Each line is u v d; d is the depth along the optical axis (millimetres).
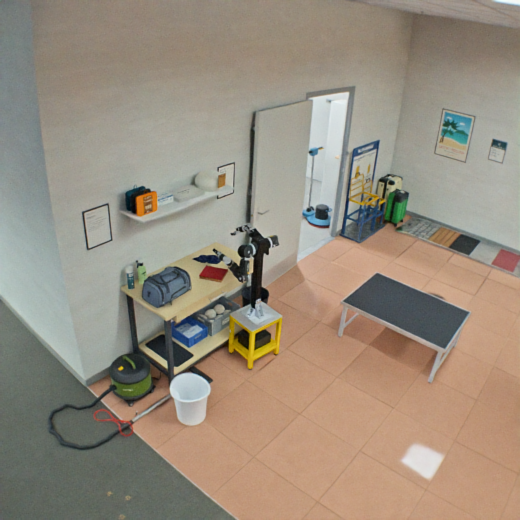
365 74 5735
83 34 2748
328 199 7165
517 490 3064
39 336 4330
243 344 4284
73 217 3231
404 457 3395
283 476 3237
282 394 3977
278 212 5104
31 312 4269
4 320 4615
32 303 4140
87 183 3221
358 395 3989
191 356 4086
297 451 3443
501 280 5827
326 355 4450
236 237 4854
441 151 6776
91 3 2697
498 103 5935
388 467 3313
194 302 3693
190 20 3359
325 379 4158
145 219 3409
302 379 4150
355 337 4707
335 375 4208
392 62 6216
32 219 3397
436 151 6831
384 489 3139
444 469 3281
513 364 4360
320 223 6896
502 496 3029
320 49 4789
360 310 4360
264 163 4546
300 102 4720
